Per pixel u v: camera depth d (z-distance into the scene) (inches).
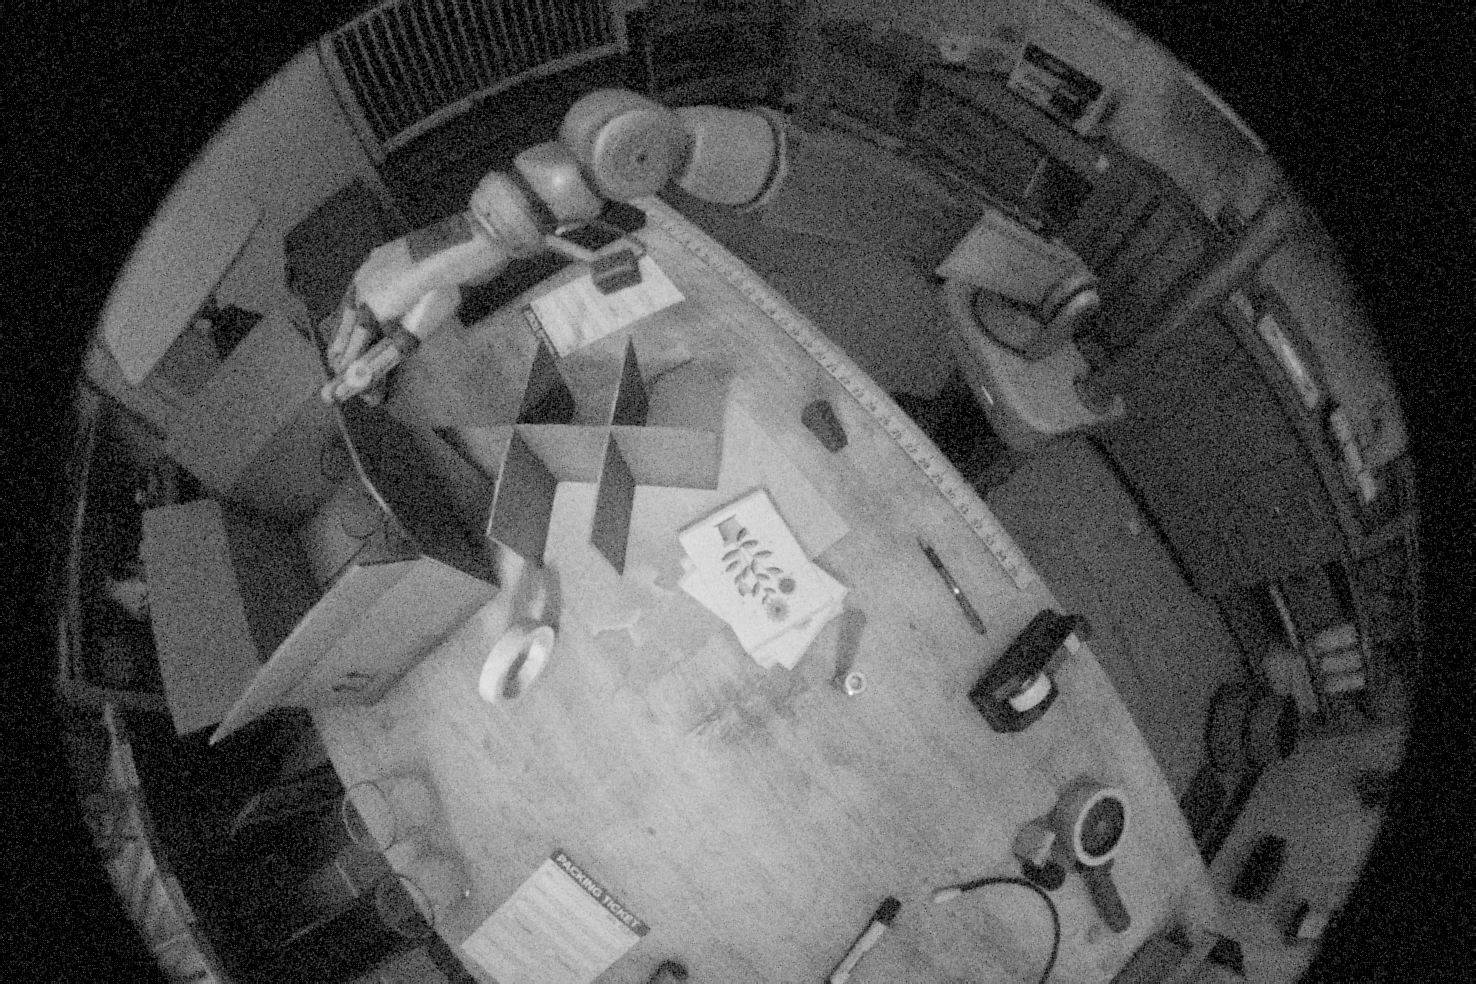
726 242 69.09
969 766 19.41
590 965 17.15
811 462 22.19
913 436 22.43
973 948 17.49
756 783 19.20
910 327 65.98
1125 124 31.30
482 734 19.30
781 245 69.19
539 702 19.68
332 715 19.11
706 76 56.00
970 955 17.41
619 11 29.45
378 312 8.02
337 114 31.65
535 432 16.83
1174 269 16.45
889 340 65.24
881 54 38.20
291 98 20.82
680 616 20.45
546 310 23.97
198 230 7.35
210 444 13.03
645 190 9.08
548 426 16.41
